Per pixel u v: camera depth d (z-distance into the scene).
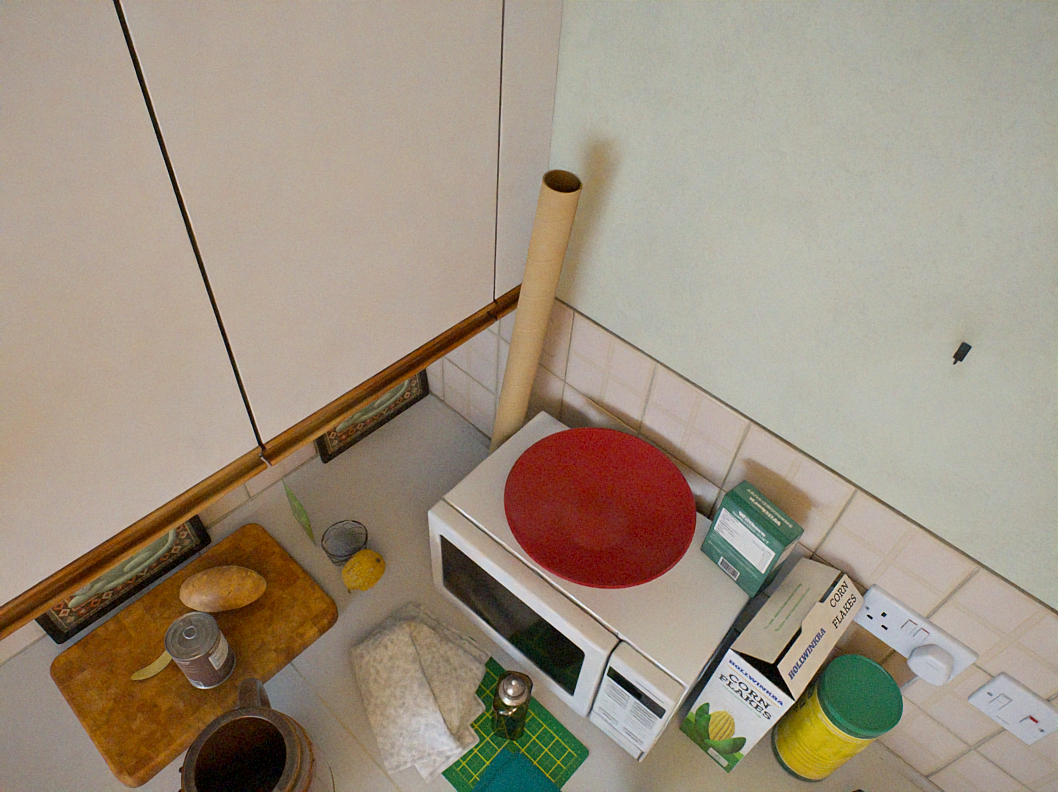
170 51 0.540
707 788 1.056
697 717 1.051
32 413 0.614
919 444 0.803
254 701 0.926
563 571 0.939
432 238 0.887
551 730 1.101
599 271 1.025
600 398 1.166
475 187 0.895
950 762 1.024
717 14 0.712
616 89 0.844
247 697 0.927
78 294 0.589
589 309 1.083
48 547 0.702
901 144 0.654
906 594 0.920
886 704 0.923
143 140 0.561
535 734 1.096
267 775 1.014
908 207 0.679
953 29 0.579
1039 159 0.583
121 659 1.108
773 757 1.091
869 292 0.752
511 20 0.787
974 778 1.004
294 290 0.765
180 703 1.068
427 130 0.783
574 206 0.837
